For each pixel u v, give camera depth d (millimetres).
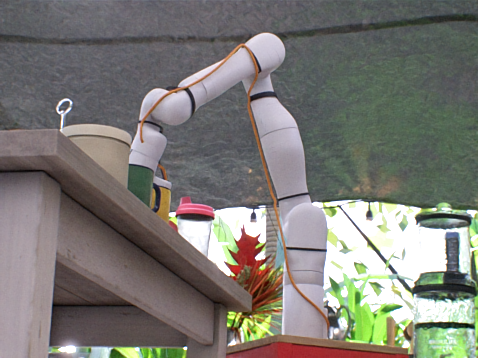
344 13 4531
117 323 2616
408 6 4486
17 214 1585
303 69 4883
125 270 1961
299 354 2491
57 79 5134
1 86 5230
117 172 1850
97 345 2612
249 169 5687
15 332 1541
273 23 4592
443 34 4641
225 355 2574
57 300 2599
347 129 5323
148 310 2118
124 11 4624
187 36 4730
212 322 2519
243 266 5250
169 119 2646
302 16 4553
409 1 4458
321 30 4629
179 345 2574
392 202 5919
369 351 2571
